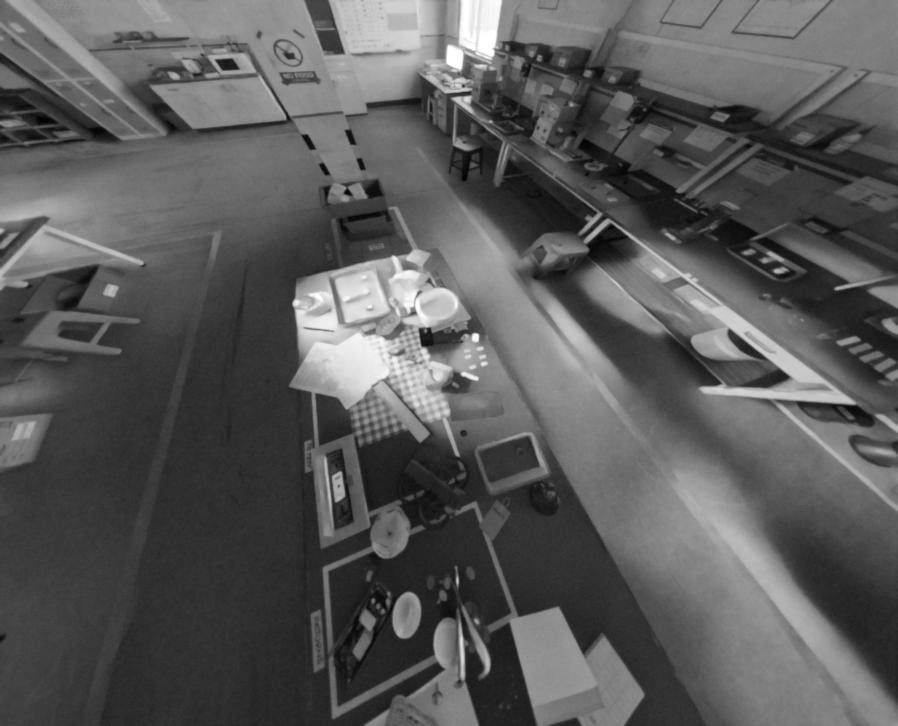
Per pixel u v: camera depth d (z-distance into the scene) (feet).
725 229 5.050
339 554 2.198
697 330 5.537
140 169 10.784
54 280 6.311
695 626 3.221
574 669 1.601
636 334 5.854
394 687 1.787
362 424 2.831
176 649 3.101
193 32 10.947
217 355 5.506
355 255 6.402
